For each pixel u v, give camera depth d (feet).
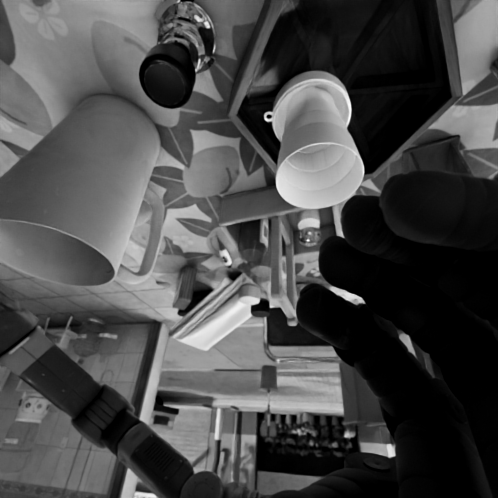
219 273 2.279
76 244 1.108
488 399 0.186
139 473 1.637
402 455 0.214
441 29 0.740
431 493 0.182
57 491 8.497
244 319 2.353
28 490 8.737
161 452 1.644
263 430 14.333
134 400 9.450
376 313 0.262
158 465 1.574
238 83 0.907
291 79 0.870
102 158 0.930
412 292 0.239
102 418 1.870
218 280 2.380
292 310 1.309
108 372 10.311
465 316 0.221
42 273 1.001
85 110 1.041
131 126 1.080
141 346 10.556
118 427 1.829
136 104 1.152
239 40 0.946
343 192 0.816
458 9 0.846
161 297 8.890
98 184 0.879
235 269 2.210
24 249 0.975
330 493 0.203
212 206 1.628
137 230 1.865
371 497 0.211
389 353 0.252
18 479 9.008
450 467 0.191
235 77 1.043
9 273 8.144
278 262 1.206
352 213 0.206
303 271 2.170
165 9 0.867
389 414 0.254
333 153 0.897
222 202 1.518
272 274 1.182
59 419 9.789
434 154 1.235
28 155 0.878
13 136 1.317
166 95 0.764
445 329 0.220
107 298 9.226
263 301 1.368
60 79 1.089
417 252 0.199
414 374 0.243
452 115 1.109
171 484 1.472
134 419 1.850
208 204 1.616
